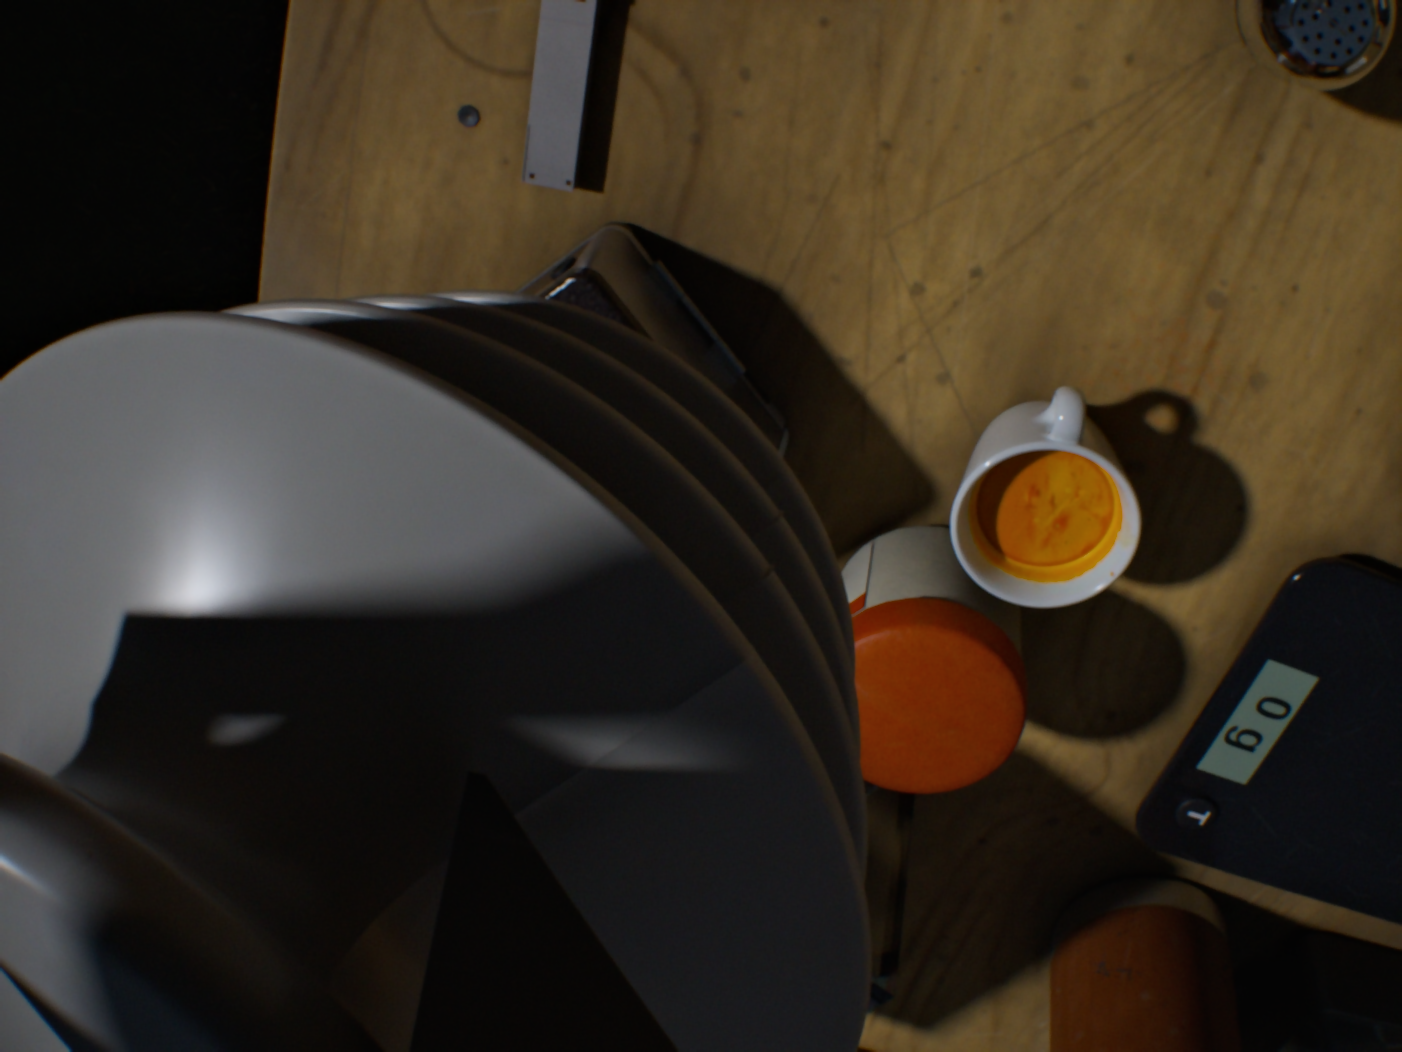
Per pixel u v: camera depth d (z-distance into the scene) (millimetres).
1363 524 484
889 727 477
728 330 491
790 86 440
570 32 434
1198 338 459
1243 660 504
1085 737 559
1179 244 443
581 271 434
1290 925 597
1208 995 534
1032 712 557
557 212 478
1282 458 477
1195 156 426
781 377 497
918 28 422
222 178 1429
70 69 1383
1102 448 445
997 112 432
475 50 451
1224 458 481
